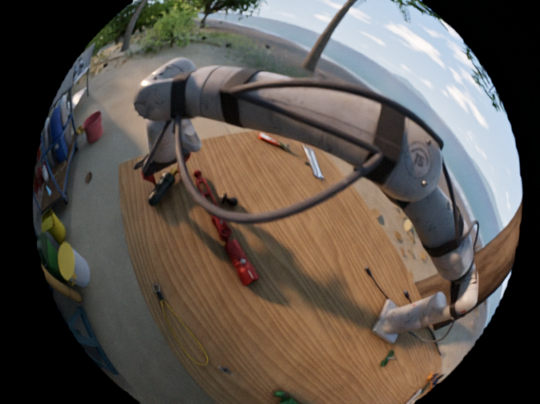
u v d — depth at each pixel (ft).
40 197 1.719
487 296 1.327
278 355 1.120
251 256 1.548
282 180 2.104
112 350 1.570
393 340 1.309
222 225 1.513
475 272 0.691
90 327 1.506
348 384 0.997
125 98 5.859
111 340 1.758
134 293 2.803
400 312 1.309
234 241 1.447
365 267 1.798
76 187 3.163
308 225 1.889
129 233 1.259
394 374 1.057
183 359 0.871
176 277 1.243
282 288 1.470
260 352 1.104
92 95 5.343
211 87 0.554
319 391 0.934
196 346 0.983
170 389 1.678
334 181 2.371
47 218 1.404
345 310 1.488
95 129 3.885
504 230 1.388
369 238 2.048
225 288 1.333
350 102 0.489
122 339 1.975
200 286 1.276
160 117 0.667
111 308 2.290
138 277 1.108
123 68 7.708
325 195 0.452
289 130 0.571
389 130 0.465
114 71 7.303
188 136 1.190
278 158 2.278
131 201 1.409
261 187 1.966
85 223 2.928
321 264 1.695
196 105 0.602
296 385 0.959
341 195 2.274
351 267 1.767
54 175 2.223
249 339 1.149
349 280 1.678
